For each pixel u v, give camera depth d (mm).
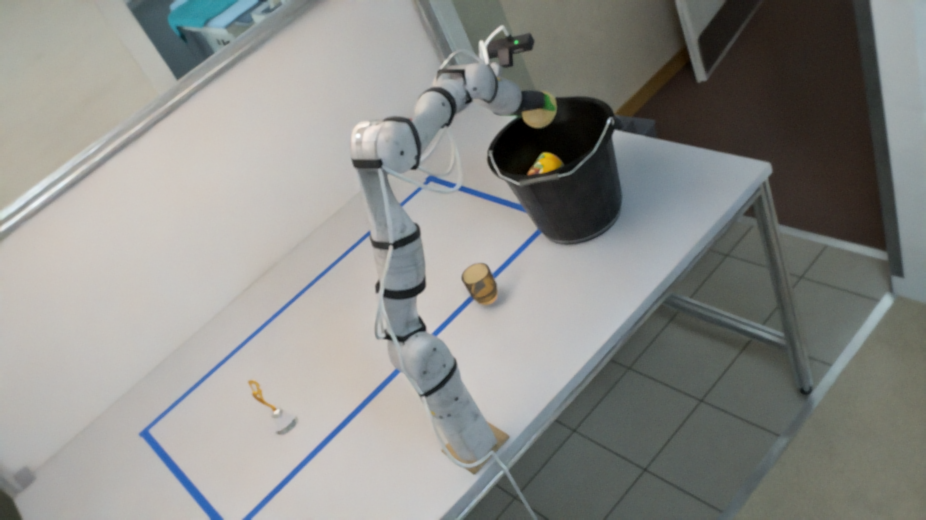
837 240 3064
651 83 4215
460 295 2255
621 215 2231
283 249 2753
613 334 1938
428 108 1569
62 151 2600
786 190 3363
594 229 2176
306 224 2781
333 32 2655
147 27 6386
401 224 1561
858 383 2608
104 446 2397
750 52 4180
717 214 2086
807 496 2411
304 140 2695
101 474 2309
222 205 2584
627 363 3043
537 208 2147
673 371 2933
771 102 3818
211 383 2413
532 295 2141
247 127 2565
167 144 2430
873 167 3262
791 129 3625
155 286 2521
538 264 2220
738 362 2850
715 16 4116
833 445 2492
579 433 2902
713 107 3967
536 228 2336
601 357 1934
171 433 2318
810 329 2829
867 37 2224
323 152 2748
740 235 3284
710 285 3156
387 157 1470
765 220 2235
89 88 2602
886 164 2461
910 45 2152
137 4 6251
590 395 3004
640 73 4166
